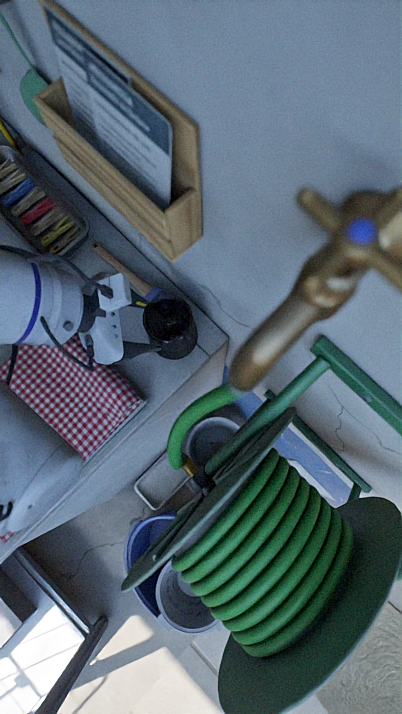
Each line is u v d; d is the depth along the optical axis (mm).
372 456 566
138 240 683
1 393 404
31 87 436
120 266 709
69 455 393
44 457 373
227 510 445
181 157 326
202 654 1342
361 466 658
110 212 688
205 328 693
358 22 152
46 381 636
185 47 236
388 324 288
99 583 1391
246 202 314
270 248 340
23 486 355
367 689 1309
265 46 192
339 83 177
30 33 391
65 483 407
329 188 231
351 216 162
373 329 309
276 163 250
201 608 1181
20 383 636
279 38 183
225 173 306
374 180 201
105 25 282
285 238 309
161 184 349
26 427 387
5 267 376
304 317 205
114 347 495
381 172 195
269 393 753
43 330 418
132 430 656
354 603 405
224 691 474
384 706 1298
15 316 386
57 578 1396
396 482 571
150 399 667
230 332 666
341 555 452
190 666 1334
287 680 393
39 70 446
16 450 368
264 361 210
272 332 204
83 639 1221
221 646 1346
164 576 1148
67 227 726
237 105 238
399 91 159
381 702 1301
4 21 371
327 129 200
